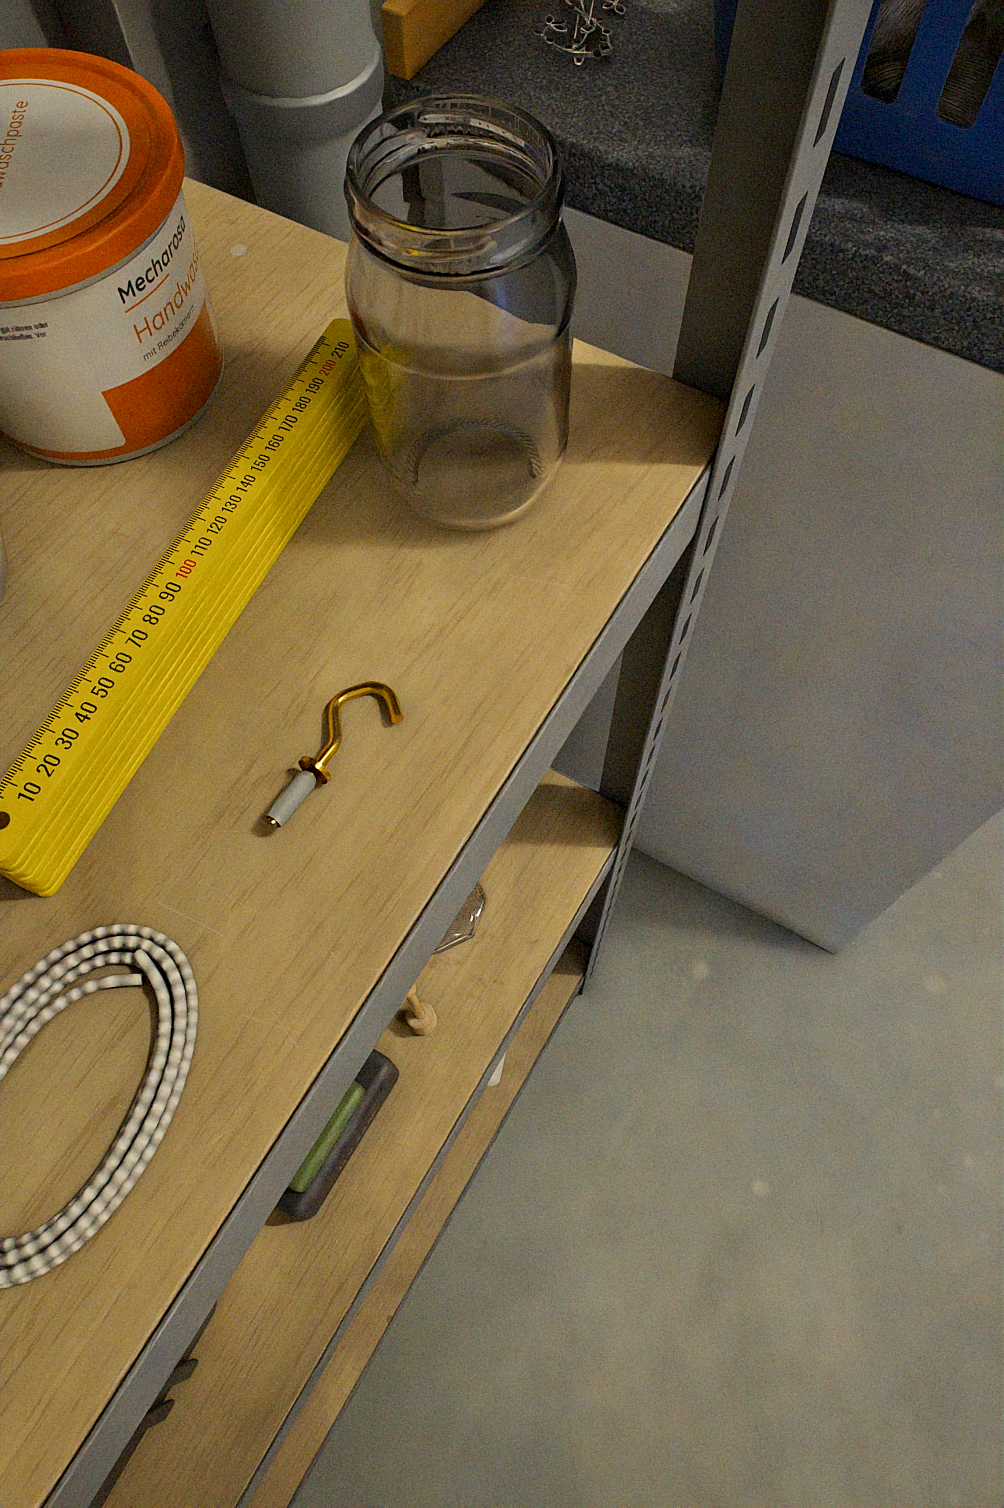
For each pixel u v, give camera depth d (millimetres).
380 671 353
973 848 1334
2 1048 298
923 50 468
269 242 442
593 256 595
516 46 577
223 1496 610
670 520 381
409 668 354
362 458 392
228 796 334
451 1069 711
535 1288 1125
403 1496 1047
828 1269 1131
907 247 508
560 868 771
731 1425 1071
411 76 563
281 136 481
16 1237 278
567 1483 1051
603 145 541
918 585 676
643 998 1256
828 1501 1043
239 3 433
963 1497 1044
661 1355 1098
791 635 792
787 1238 1144
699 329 385
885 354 548
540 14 589
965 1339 1102
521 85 562
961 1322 1109
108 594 367
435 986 735
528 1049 1133
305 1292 655
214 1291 303
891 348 543
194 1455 619
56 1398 265
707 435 396
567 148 546
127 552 375
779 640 805
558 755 1217
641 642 588
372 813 331
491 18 588
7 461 393
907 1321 1110
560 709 353
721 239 349
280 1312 650
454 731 344
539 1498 1046
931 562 653
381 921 316
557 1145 1186
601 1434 1069
